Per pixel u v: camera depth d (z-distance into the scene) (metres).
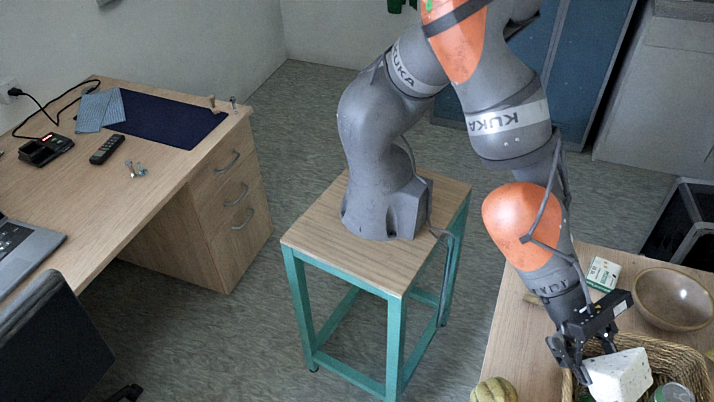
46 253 1.368
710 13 2.018
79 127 1.817
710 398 0.929
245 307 2.118
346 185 1.522
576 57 2.450
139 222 1.466
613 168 2.703
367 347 1.963
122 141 1.750
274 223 2.477
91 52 2.099
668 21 2.128
